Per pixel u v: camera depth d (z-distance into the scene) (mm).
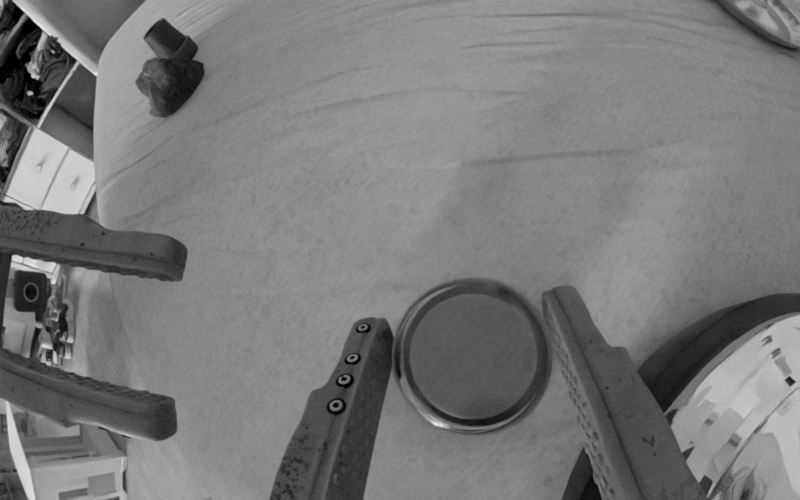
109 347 729
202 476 115
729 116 139
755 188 127
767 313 88
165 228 149
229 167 155
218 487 110
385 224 137
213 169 156
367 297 129
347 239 136
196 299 135
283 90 167
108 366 709
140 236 60
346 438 65
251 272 136
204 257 141
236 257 139
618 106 144
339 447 61
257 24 197
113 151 186
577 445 107
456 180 139
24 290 61
